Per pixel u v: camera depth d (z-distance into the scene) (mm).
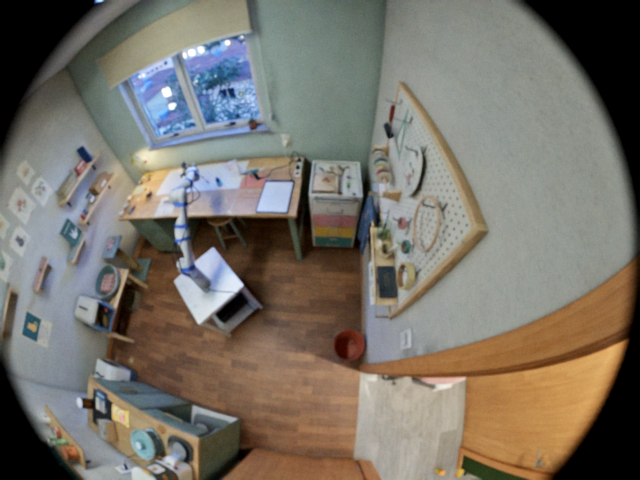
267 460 1127
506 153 261
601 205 80
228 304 1740
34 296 766
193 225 2382
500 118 252
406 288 666
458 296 446
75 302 1295
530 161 204
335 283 2057
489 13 133
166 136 1698
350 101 1351
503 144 264
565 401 383
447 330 475
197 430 901
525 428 591
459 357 377
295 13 787
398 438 1324
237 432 1313
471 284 396
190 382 1623
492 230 328
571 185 129
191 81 1246
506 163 266
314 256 2205
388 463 1209
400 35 628
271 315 1935
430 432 1305
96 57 654
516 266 258
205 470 761
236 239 2353
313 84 1257
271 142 1733
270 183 1675
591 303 91
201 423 1336
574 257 133
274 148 1789
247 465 987
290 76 1207
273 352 1772
